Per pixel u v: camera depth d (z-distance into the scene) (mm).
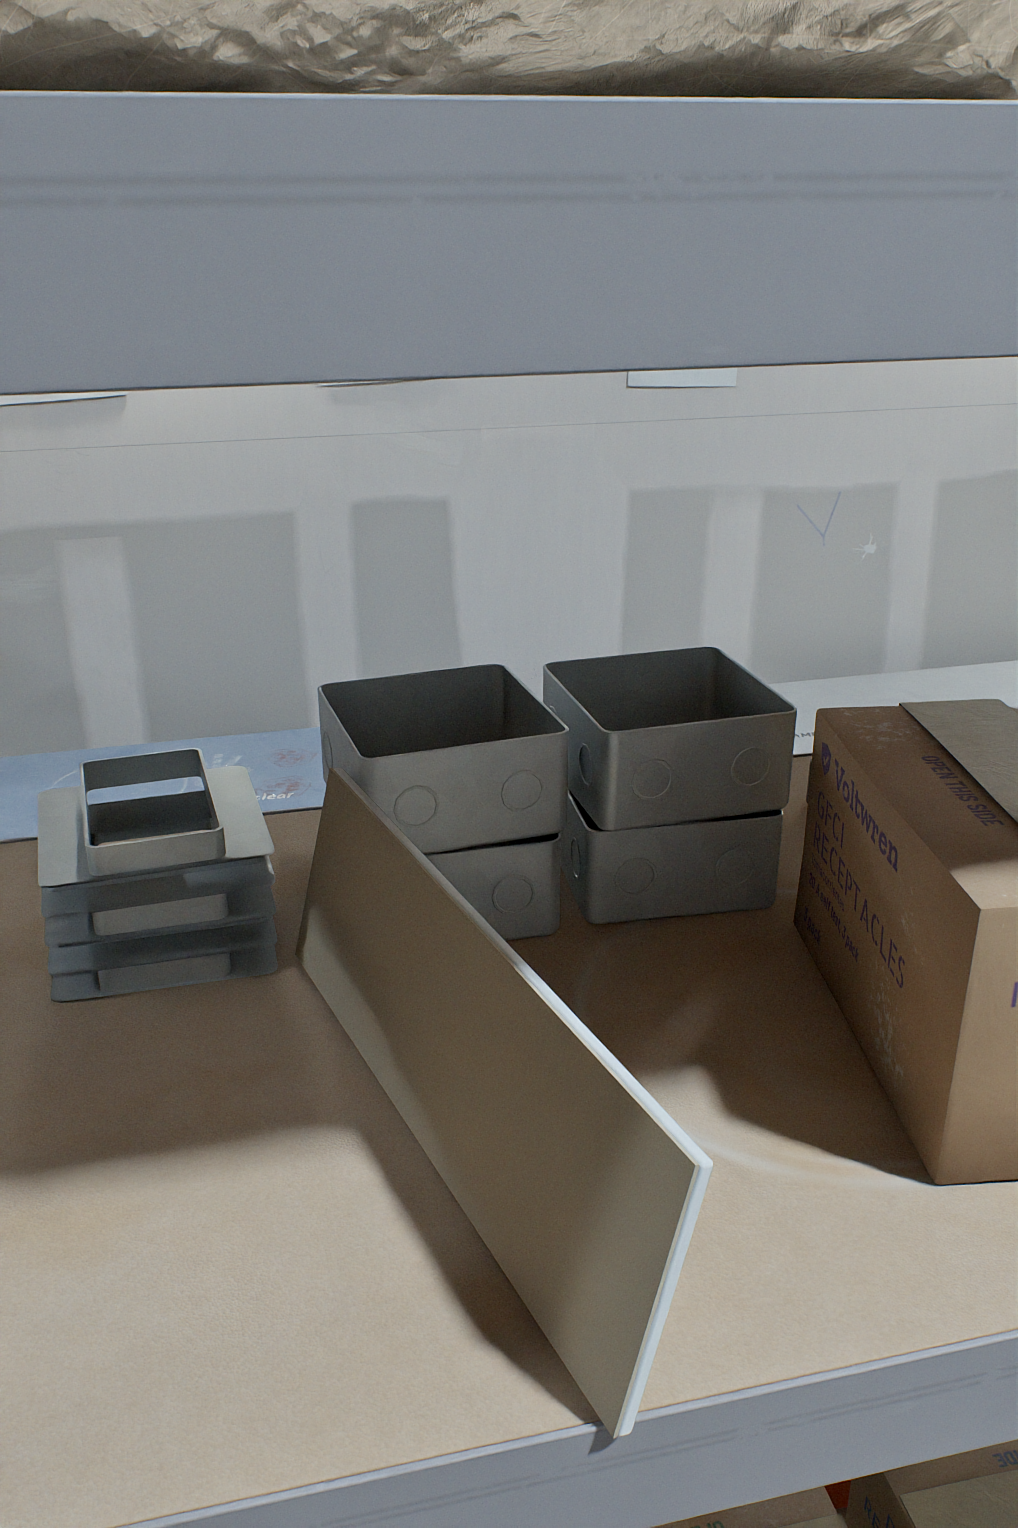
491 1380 417
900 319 283
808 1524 651
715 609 2679
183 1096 546
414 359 262
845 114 263
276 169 243
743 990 616
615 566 2589
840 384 2552
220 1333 435
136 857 589
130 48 318
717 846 660
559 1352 423
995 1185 497
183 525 2358
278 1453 394
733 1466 423
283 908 685
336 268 252
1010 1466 681
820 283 276
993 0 356
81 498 2297
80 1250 468
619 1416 394
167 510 2341
